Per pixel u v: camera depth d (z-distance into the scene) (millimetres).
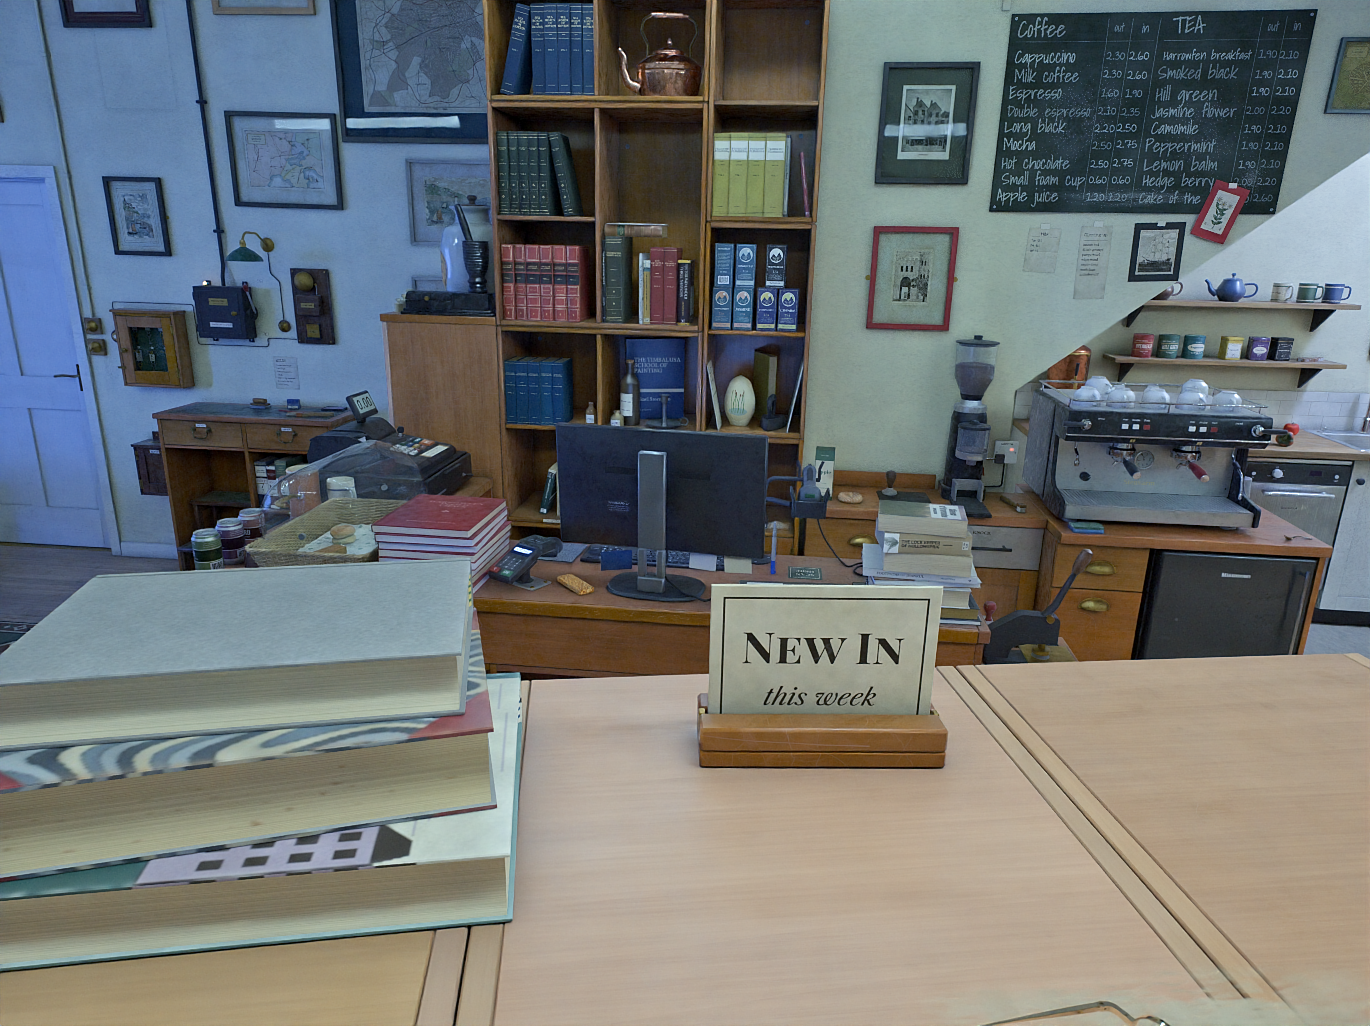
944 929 452
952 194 3240
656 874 486
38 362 5059
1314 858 512
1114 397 3086
